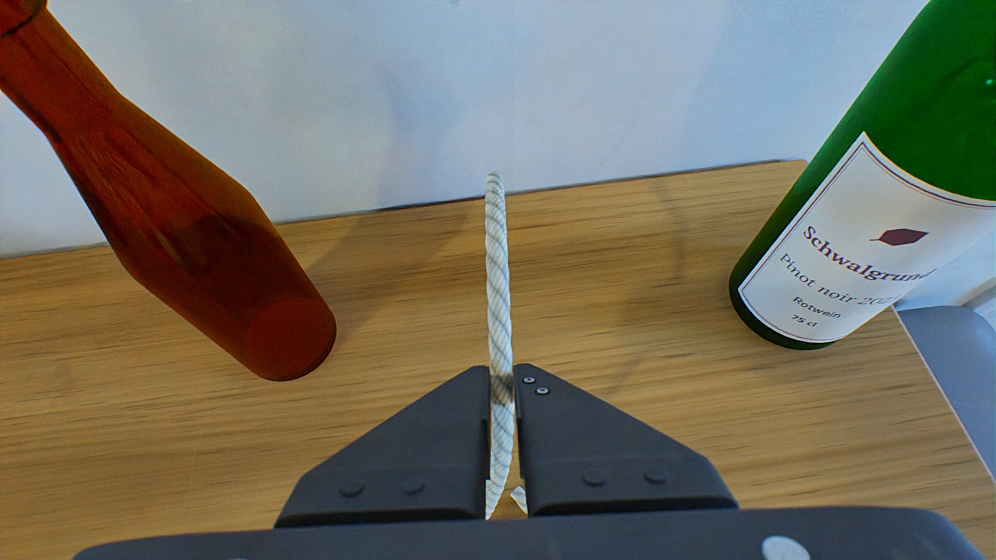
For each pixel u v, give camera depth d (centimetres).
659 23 28.2
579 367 31.5
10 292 35.3
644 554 7.4
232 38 25.7
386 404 30.7
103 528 27.8
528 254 35.6
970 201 18.9
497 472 17.5
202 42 25.7
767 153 39.1
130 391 31.6
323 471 10.3
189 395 31.3
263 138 31.4
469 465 10.3
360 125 31.5
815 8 28.7
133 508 28.2
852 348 31.6
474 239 36.4
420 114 31.4
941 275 64.3
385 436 11.7
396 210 37.9
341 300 34.3
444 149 34.2
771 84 33.1
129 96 27.7
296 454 29.4
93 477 29.1
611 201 37.7
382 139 32.7
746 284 30.7
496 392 15.6
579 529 7.9
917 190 19.5
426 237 36.6
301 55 27.0
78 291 35.2
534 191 39.3
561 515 9.1
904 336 31.9
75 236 36.7
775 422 29.5
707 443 29.1
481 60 28.7
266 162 33.1
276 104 29.4
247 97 28.7
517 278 34.7
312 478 10.1
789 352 31.6
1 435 30.4
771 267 28.0
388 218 37.5
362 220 37.5
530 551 7.5
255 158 32.7
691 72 31.4
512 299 33.9
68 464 29.5
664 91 32.4
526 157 35.9
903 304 71.4
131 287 35.2
